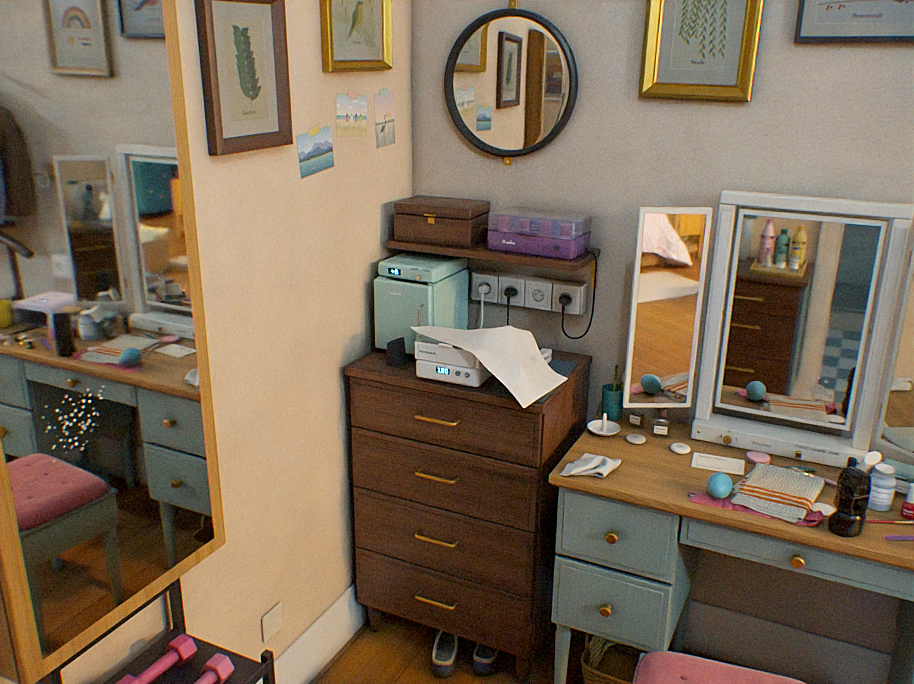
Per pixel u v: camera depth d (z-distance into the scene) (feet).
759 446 7.241
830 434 7.317
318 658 8.062
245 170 6.108
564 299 7.779
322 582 8.012
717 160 7.063
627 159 7.393
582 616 7.155
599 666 8.211
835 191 6.735
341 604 8.333
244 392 6.493
